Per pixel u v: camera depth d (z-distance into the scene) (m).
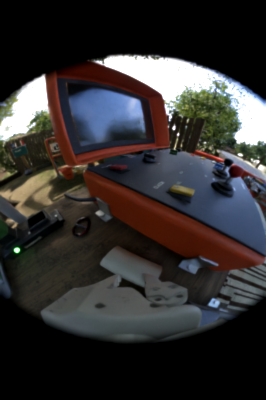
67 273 0.111
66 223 0.197
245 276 0.081
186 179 0.158
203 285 0.097
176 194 0.119
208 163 0.285
